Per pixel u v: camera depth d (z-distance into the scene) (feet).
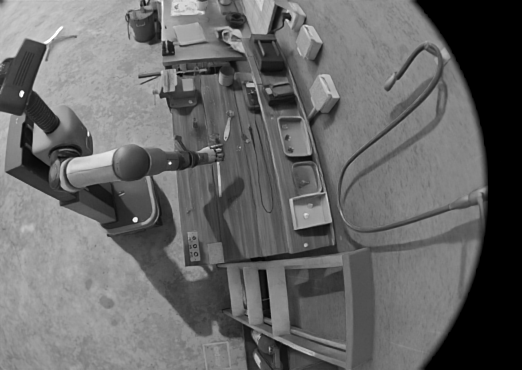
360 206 2.118
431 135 1.106
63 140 2.216
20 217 5.977
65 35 7.985
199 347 5.297
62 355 4.979
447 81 0.829
